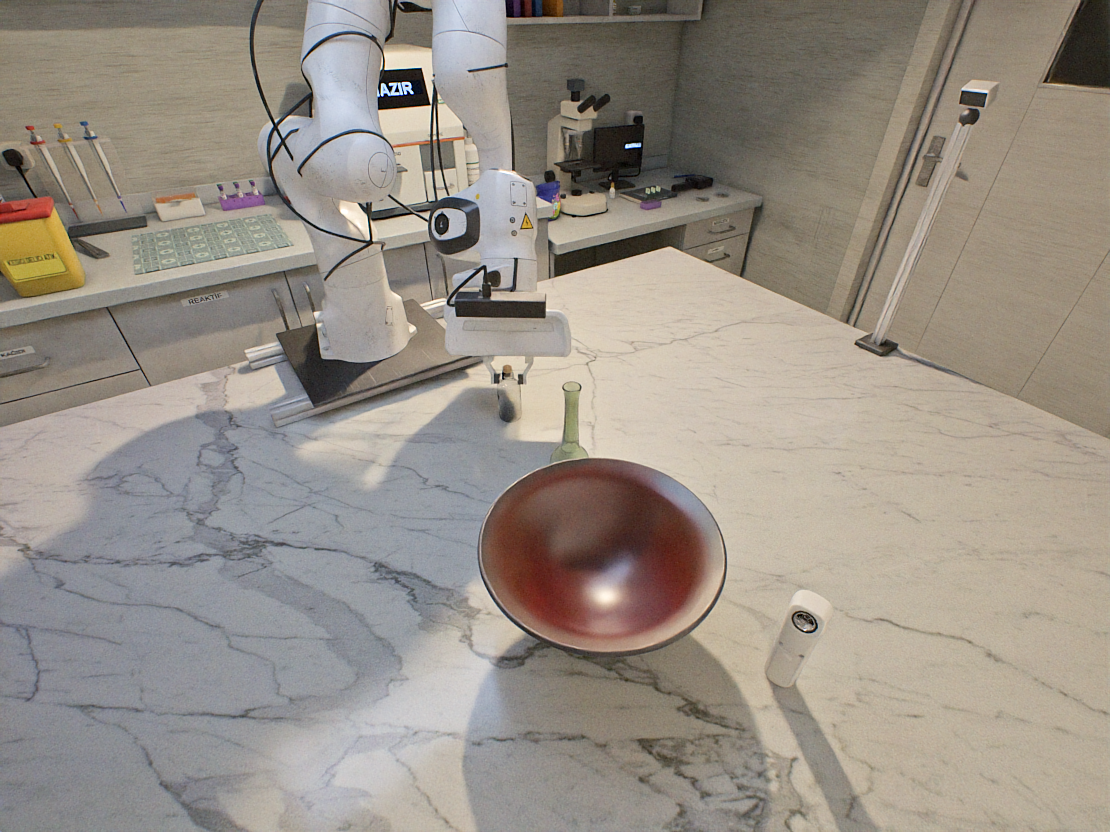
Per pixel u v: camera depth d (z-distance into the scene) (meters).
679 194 2.443
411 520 0.758
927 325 2.121
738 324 1.212
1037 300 1.805
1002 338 1.924
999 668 0.593
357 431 0.913
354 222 0.915
